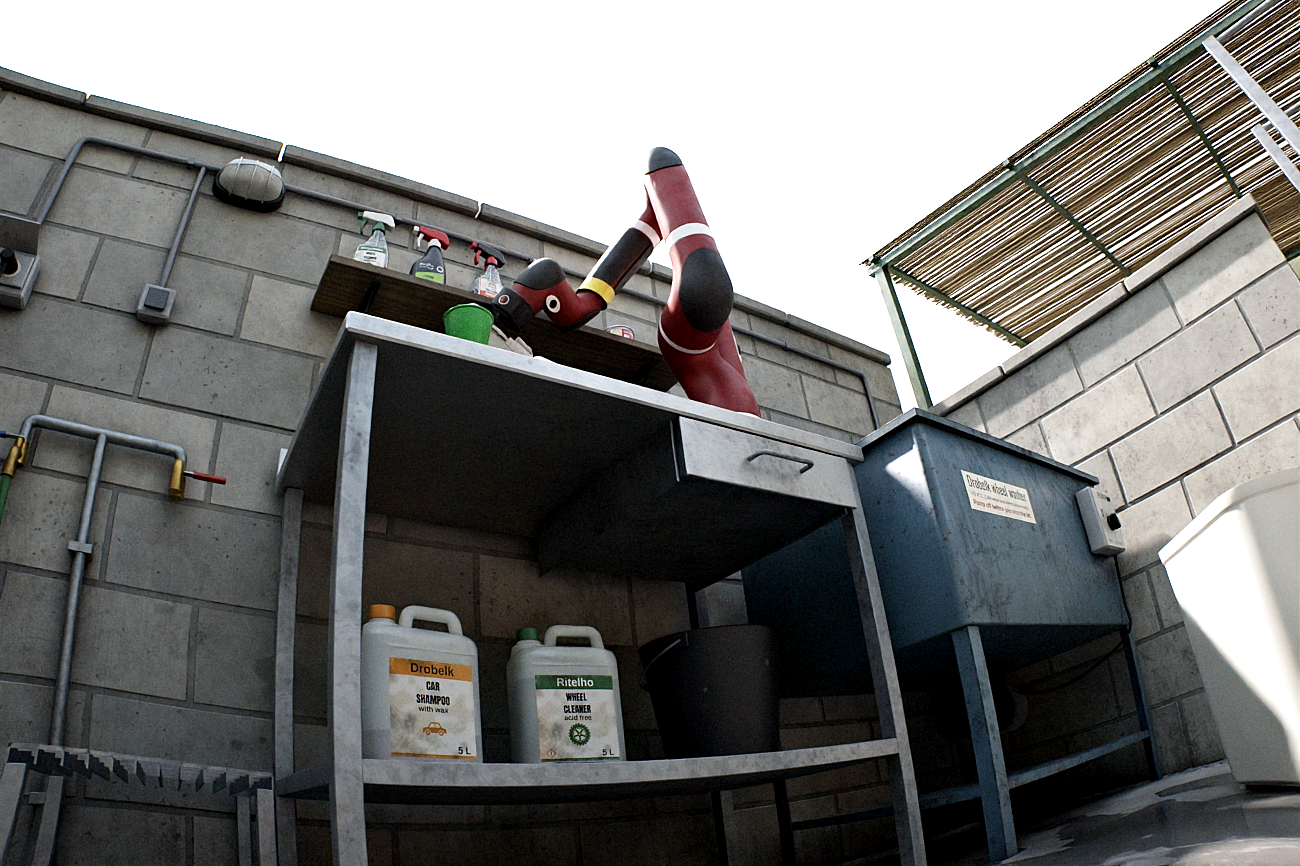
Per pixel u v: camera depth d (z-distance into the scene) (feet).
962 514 4.935
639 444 4.628
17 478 3.752
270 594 4.533
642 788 3.782
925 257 11.090
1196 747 5.356
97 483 3.992
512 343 5.630
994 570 4.881
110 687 3.632
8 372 3.954
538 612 5.621
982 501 5.176
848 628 5.247
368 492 4.827
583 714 4.121
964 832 6.322
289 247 5.748
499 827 4.673
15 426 3.859
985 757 4.114
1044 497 5.869
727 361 5.691
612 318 7.519
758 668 4.561
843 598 5.346
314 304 5.558
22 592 3.518
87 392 4.270
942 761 7.357
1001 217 10.232
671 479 4.285
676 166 5.704
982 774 4.095
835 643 5.316
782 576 5.911
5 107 4.600
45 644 3.487
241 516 4.641
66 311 4.366
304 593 4.669
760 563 6.150
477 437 4.353
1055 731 6.676
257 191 5.548
